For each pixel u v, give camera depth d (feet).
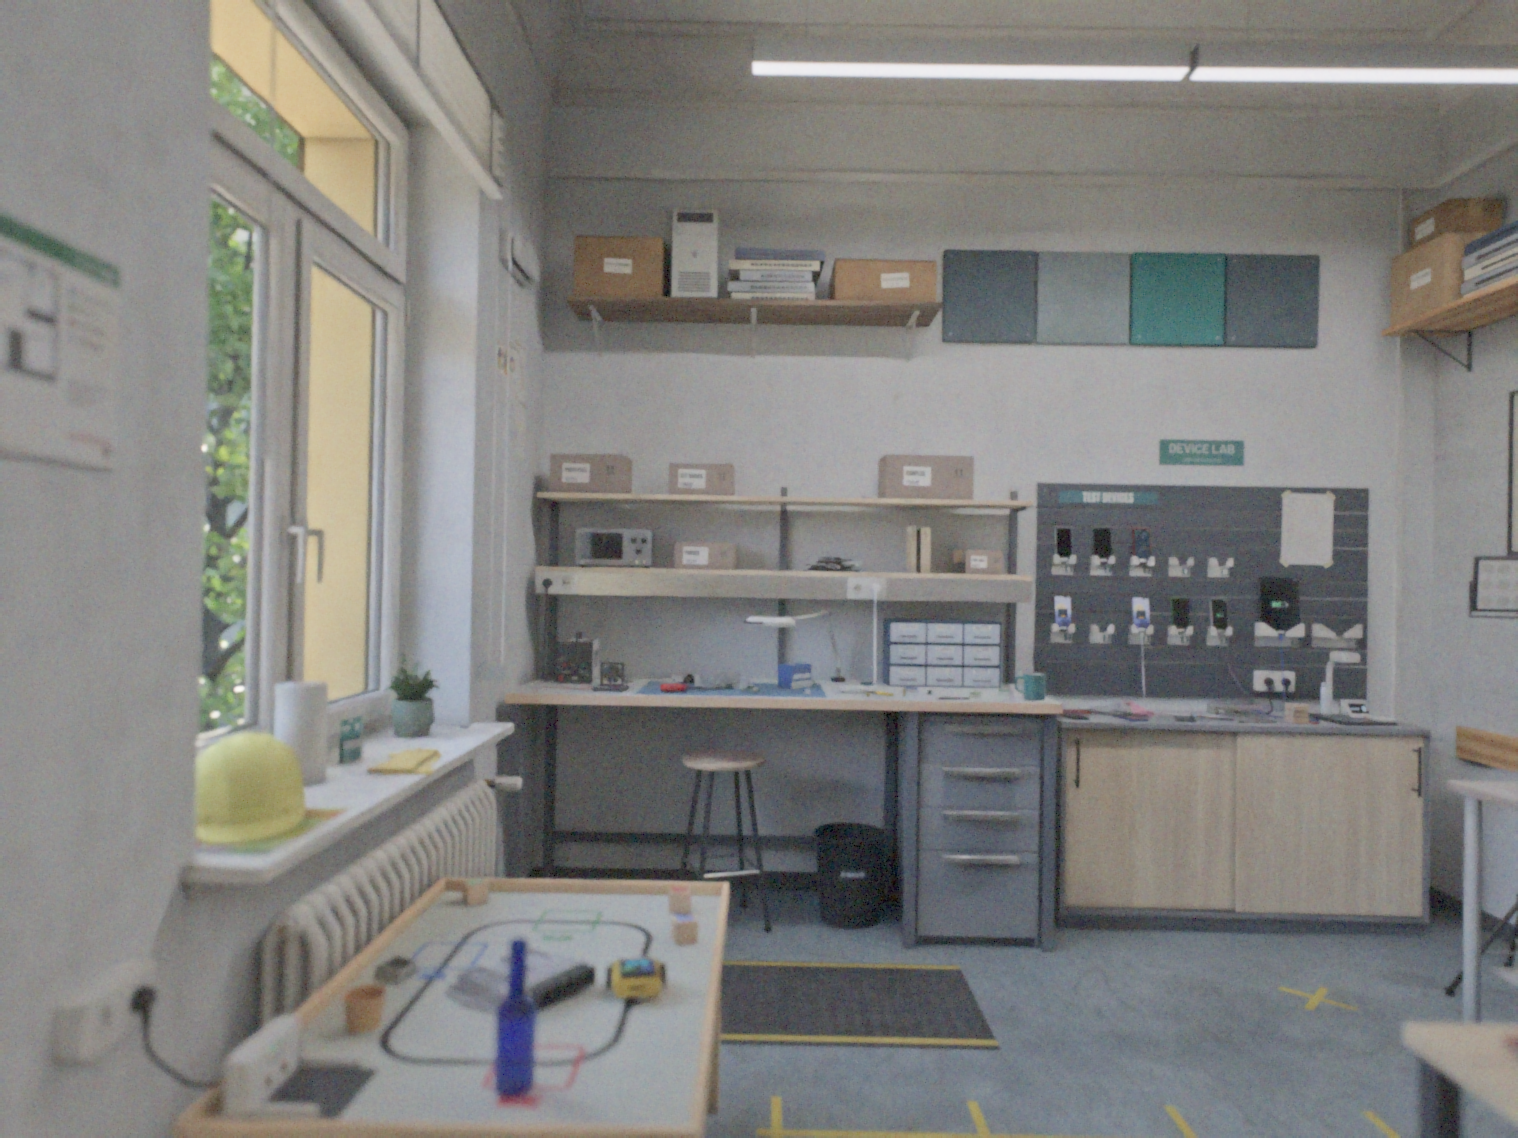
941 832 11.423
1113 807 12.185
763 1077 8.385
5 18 4.000
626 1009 5.865
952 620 12.929
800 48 9.296
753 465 13.474
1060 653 13.368
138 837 4.920
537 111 12.886
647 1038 5.503
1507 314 11.995
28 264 4.090
